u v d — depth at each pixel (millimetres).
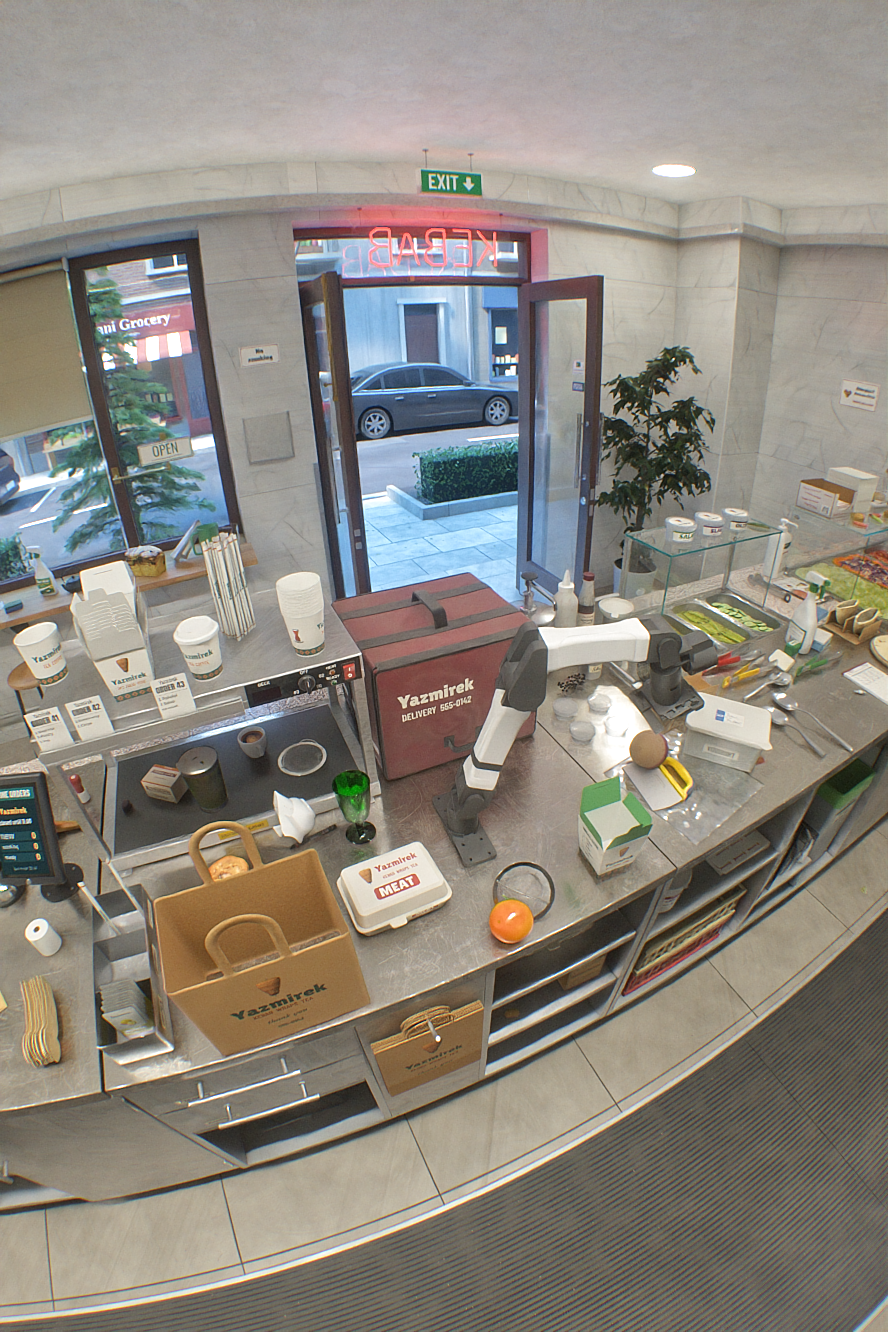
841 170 1699
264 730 1371
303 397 2676
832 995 1433
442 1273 935
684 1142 1156
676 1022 1471
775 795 1125
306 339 2613
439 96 1480
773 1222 914
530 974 1082
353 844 1111
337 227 2442
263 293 2343
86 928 923
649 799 1157
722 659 1590
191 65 1066
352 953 717
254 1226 1029
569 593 1579
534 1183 1121
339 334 2153
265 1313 837
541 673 885
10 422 2258
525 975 1081
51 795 1239
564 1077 1373
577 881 999
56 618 2671
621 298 3042
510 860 1055
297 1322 824
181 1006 626
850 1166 976
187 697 917
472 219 2505
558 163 2237
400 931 933
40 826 898
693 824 1086
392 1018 869
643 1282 859
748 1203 974
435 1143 1236
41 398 2274
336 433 2550
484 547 4915
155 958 838
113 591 920
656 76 1225
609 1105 1283
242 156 1890
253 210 2072
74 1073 680
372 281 2655
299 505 2950
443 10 936
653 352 3318
